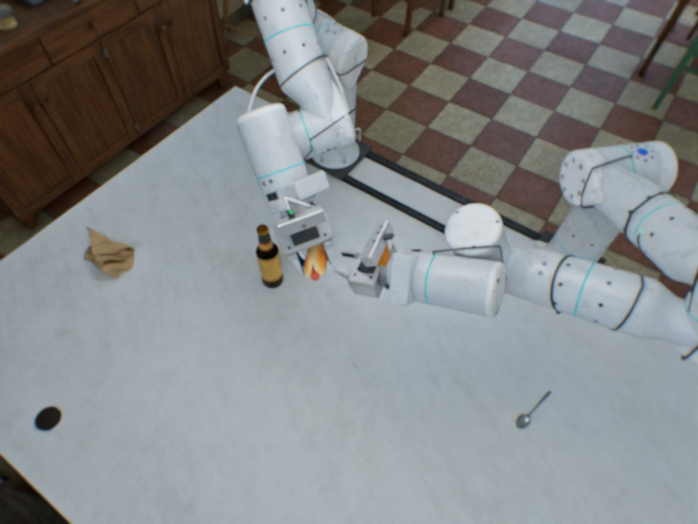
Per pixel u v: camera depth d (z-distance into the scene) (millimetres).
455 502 1072
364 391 1208
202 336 1286
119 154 2935
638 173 1028
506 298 1360
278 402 1190
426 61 3486
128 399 1191
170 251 1437
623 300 823
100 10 2297
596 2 3932
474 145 3011
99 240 1426
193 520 1048
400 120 3133
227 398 1195
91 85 2445
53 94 2306
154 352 1260
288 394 1202
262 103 1813
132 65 2585
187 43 2820
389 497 1076
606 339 1294
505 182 2843
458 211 902
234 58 3480
